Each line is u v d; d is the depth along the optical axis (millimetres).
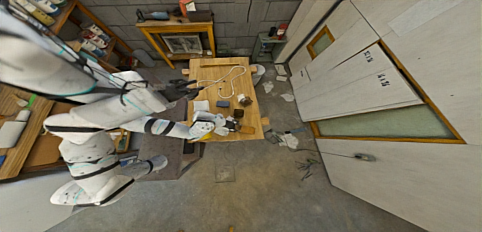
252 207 1189
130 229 1122
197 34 1381
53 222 676
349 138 1037
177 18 1125
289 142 1425
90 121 218
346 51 988
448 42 546
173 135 450
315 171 1312
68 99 221
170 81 346
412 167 688
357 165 983
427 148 630
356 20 897
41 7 869
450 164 569
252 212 1174
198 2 1108
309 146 1410
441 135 625
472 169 518
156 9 1148
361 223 1147
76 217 1154
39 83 153
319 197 1223
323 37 1270
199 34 1457
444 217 598
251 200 1211
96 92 211
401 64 700
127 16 1199
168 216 1160
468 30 500
